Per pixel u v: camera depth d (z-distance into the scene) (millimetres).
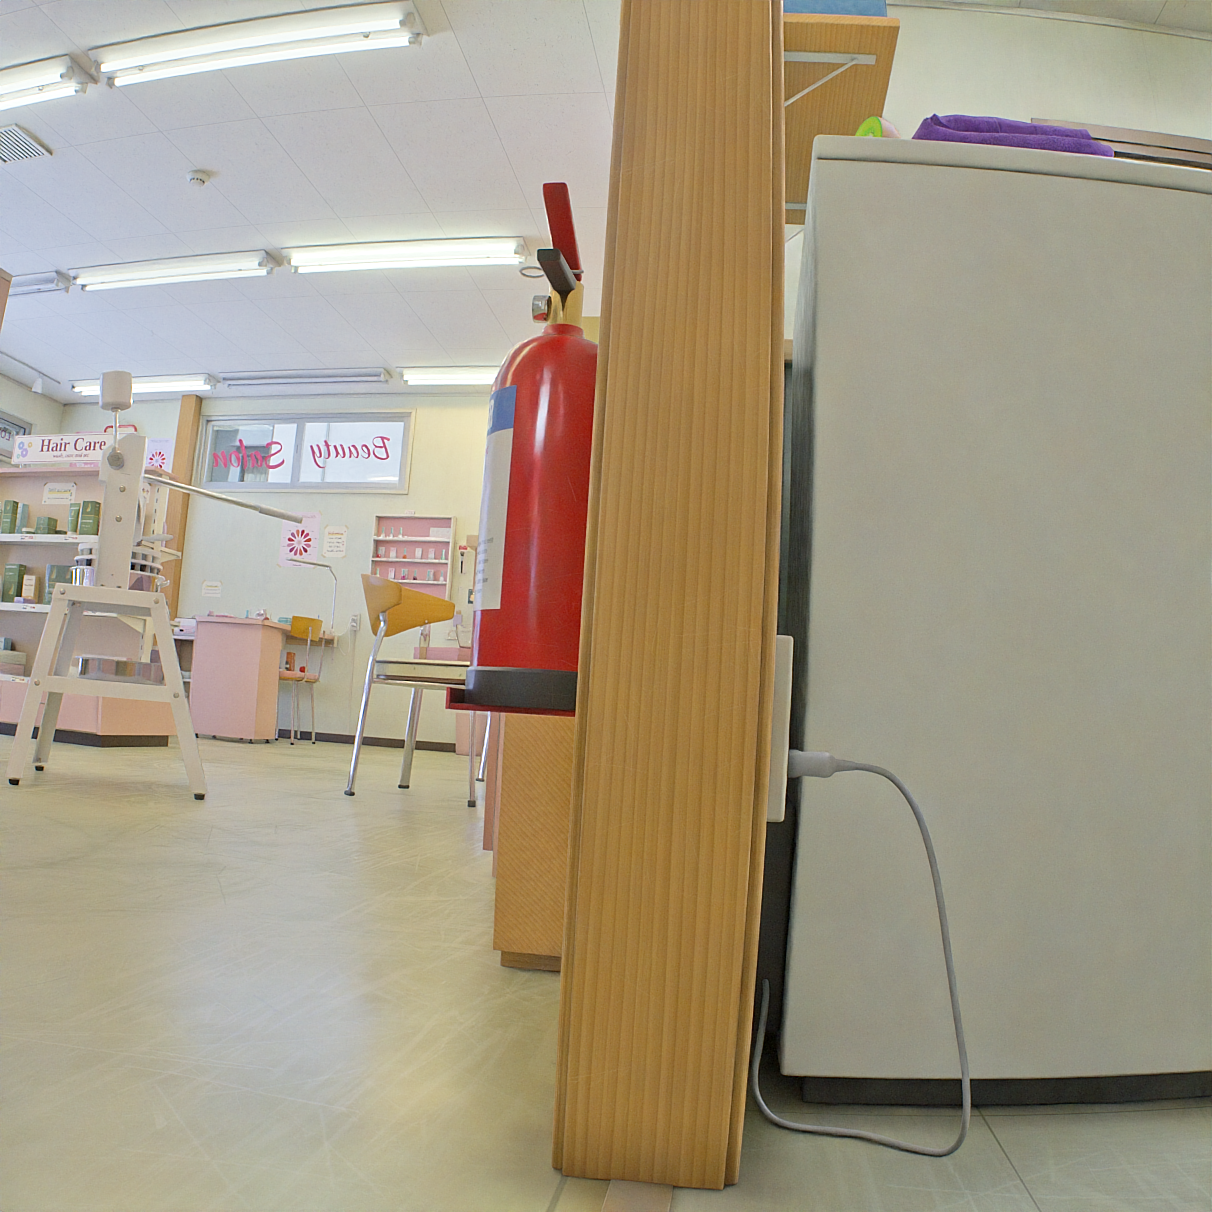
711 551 642
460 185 4221
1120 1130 665
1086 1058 713
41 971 909
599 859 629
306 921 1320
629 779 632
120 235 4657
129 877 1464
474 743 3183
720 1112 601
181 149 3856
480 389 7146
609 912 624
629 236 672
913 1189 591
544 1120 704
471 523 7129
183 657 7280
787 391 1341
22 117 3494
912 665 767
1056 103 2693
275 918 1316
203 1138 599
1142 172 784
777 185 672
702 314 660
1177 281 772
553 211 917
